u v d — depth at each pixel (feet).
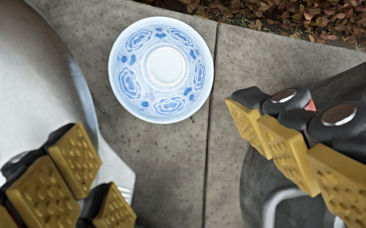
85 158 0.227
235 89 1.196
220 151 1.057
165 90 0.807
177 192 0.906
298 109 0.224
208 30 1.235
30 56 0.494
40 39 0.537
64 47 0.607
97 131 0.588
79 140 0.232
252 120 0.252
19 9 0.536
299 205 0.590
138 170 0.872
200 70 0.910
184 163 0.968
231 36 1.281
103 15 1.022
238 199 1.004
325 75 1.474
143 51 0.817
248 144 1.127
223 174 1.022
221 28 1.272
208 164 1.021
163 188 0.887
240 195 0.990
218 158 1.041
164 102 0.803
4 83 0.426
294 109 0.226
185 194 0.916
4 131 0.388
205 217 0.919
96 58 0.952
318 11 2.744
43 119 0.456
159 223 0.817
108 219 0.192
